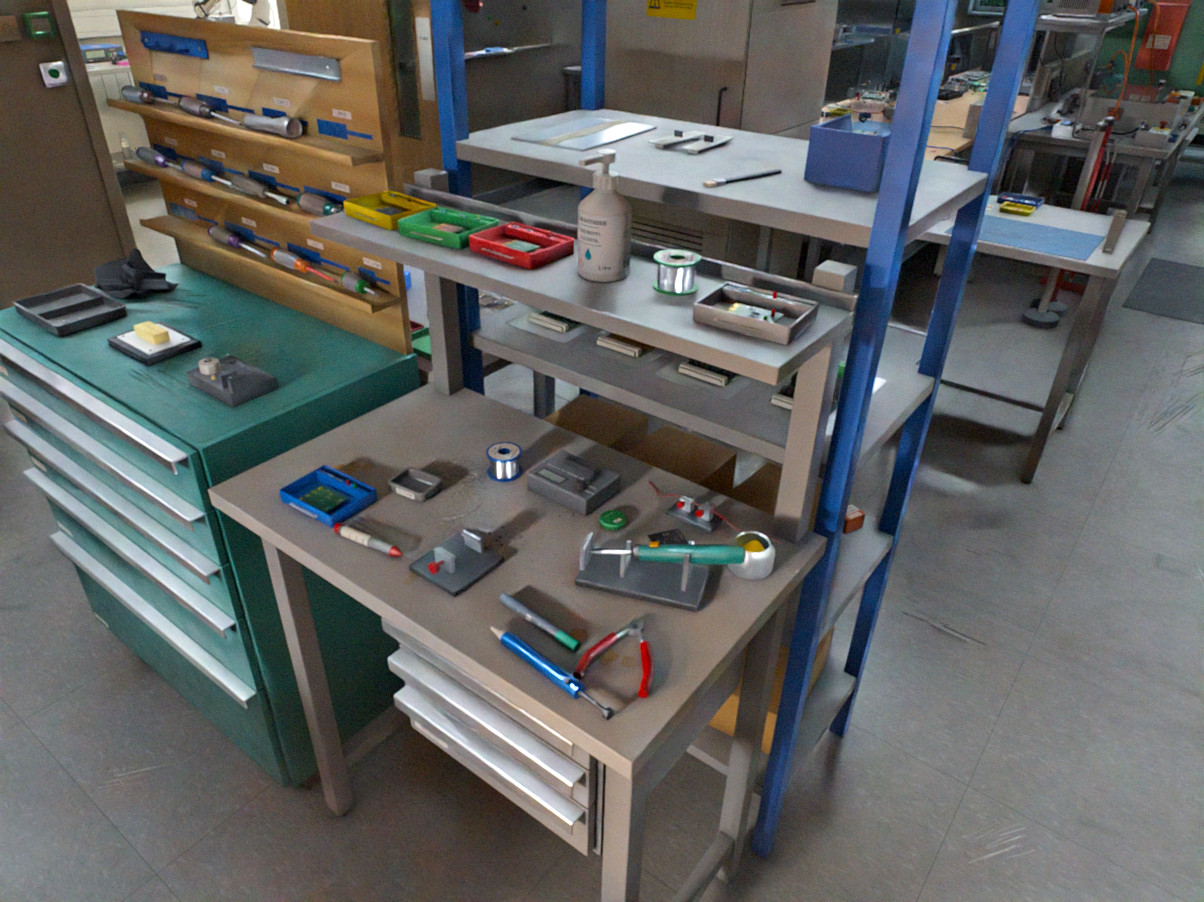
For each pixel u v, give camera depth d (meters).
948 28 0.905
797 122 3.203
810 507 1.207
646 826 1.756
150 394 1.462
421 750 1.909
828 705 1.786
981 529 2.660
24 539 2.537
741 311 0.970
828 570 1.296
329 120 1.463
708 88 2.860
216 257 1.909
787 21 2.881
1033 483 2.890
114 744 1.909
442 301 1.480
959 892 1.646
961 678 2.122
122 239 3.818
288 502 1.268
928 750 1.932
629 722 0.934
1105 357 3.777
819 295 1.018
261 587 1.505
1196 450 3.096
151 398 1.450
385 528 1.228
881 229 1.020
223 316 1.759
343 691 1.782
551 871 1.668
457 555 1.162
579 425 1.791
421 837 1.726
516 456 1.328
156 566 1.627
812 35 3.062
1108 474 2.947
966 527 2.667
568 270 1.108
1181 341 3.943
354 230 1.240
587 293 1.039
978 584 2.433
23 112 3.363
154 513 1.528
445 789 1.824
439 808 1.784
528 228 1.199
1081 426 3.235
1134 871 1.689
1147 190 6.338
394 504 1.280
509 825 1.753
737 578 1.146
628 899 1.142
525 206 5.693
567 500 1.269
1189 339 3.964
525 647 1.004
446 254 1.155
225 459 1.355
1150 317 4.189
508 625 1.061
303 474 1.346
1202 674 2.147
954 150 3.721
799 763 1.660
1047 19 3.840
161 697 2.027
